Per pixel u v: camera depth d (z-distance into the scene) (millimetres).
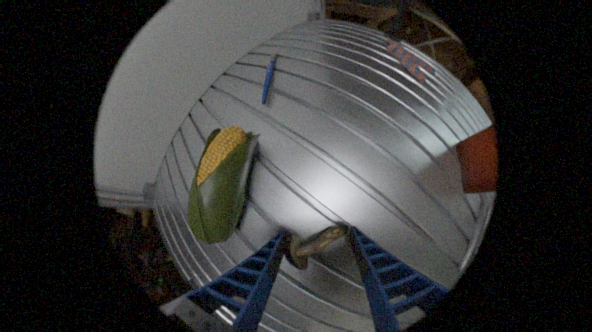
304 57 182
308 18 252
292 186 138
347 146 125
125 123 77
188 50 122
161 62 90
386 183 107
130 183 120
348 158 122
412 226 93
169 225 151
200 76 188
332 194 116
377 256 50
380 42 170
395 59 148
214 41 151
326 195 117
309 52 186
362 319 54
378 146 121
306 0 181
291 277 105
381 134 121
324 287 87
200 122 192
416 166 101
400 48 145
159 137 175
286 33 248
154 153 176
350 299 74
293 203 121
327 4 413
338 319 63
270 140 145
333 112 139
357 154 121
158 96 128
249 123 160
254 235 119
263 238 116
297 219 116
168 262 556
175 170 179
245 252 115
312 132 137
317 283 90
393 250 84
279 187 128
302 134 139
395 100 131
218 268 116
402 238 85
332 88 155
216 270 112
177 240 138
